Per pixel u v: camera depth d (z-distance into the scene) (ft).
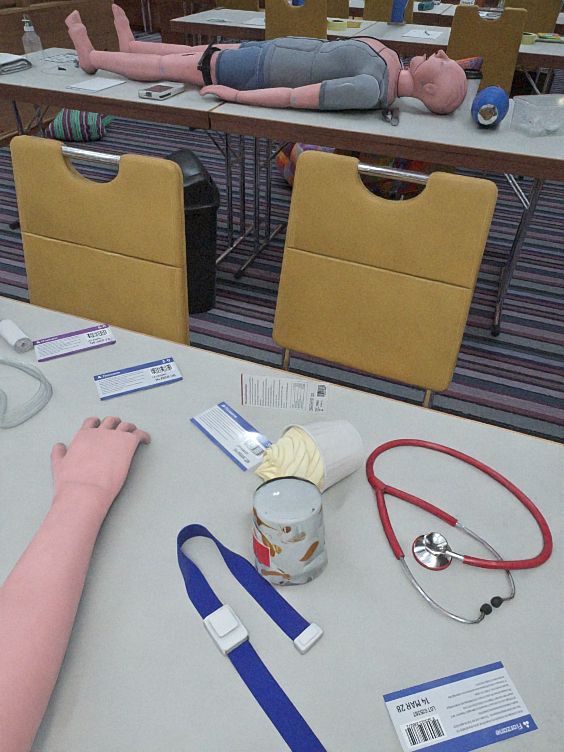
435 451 2.520
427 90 6.637
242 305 7.882
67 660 1.777
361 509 2.262
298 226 3.773
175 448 2.493
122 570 2.025
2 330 3.024
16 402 2.699
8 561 2.041
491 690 1.733
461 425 2.654
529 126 6.368
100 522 2.050
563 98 17.832
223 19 12.340
